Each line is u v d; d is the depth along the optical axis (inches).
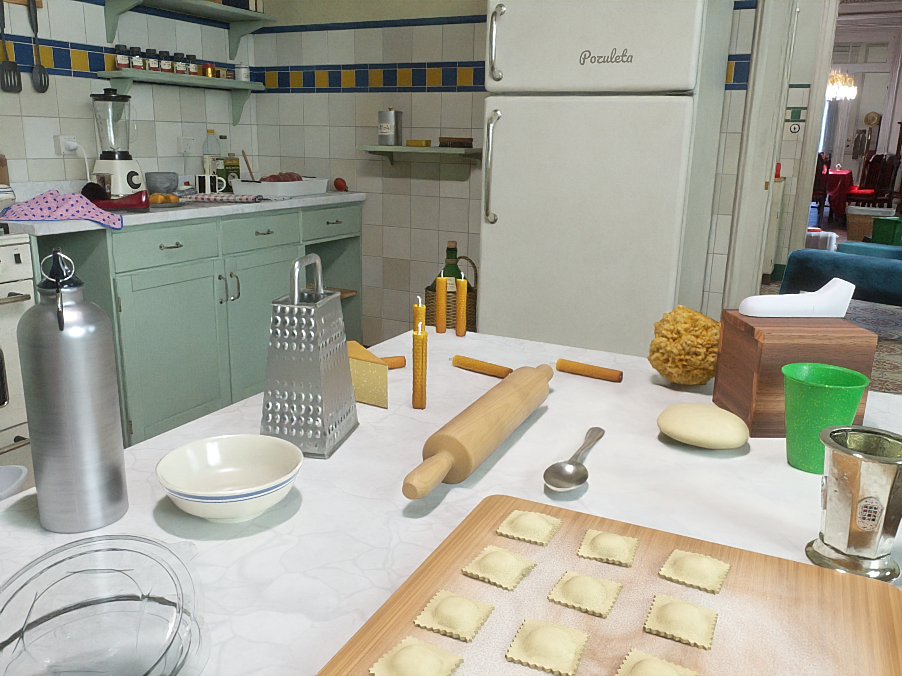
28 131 108.03
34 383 24.50
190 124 134.17
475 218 131.69
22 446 84.53
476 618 20.23
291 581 23.38
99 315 25.22
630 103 90.16
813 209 564.28
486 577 22.18
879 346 179.75
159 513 27.35
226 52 139.40
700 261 107.53
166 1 118.45
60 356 24.26
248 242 115.26
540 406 39.23
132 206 96.70
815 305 37.58
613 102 91.05
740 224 111.34
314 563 24.39
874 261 183.96
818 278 193.20
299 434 32.31
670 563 23.14
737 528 27.24
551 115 94.85
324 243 146.00
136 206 96.63
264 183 124.57
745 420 36.19
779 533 26.95
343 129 140.09
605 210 94.30
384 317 144.93
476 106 127.16
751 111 107.48
